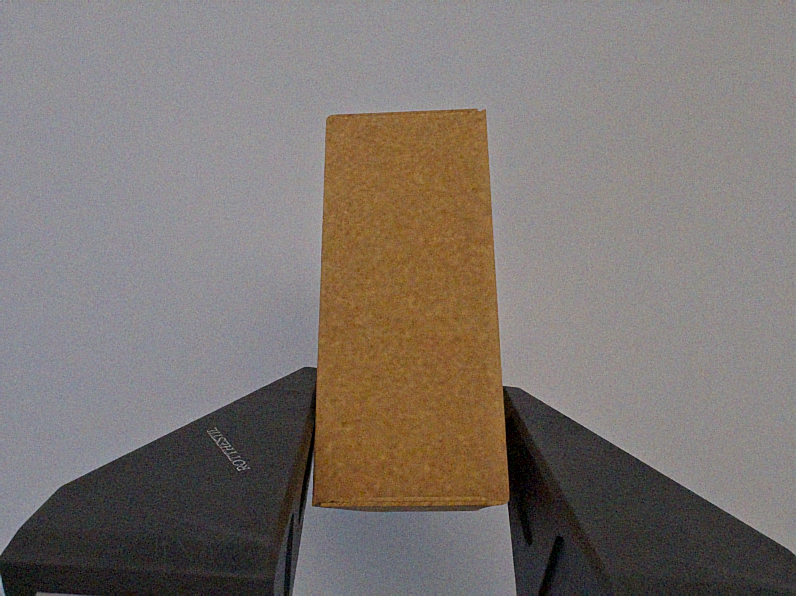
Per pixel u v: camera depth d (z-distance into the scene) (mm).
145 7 227
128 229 211
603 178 224
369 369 103
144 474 77
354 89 226
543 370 209
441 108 226
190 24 227
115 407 199
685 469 205
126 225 211
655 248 220
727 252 221
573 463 93
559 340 211
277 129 221
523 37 234
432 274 107
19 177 212
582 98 230
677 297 217
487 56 231
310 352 206
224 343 205
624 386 210
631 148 227
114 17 226
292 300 209
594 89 231
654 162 227
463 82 229
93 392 199
